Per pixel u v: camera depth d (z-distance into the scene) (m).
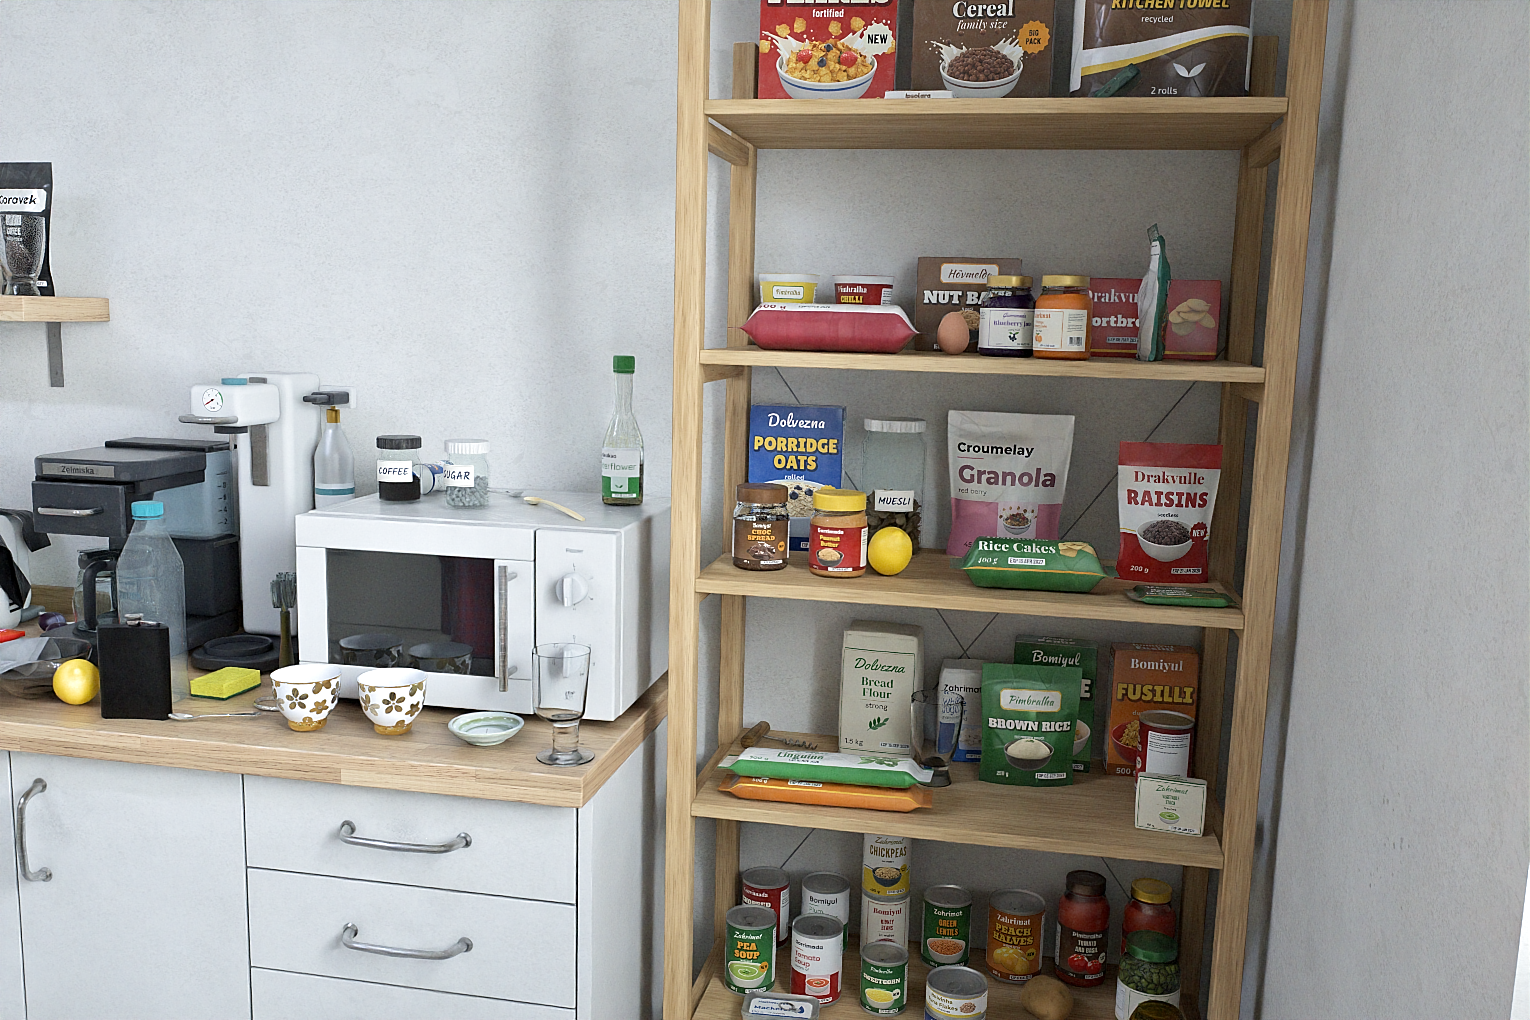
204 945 1.762
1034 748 1.858
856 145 1.894
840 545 1.739
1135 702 1.903
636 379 2.074
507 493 2.043
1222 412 1.865
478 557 1.749
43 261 2.143
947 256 1.954
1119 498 1.789
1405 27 1.274
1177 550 1.763
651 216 2.031
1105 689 2.003
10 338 2.282
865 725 1.960
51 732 1.712
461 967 1.691
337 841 1.699
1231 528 1.882
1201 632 1.962
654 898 1.944
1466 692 1.003
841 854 2.125
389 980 1.714
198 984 1.773
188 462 2.041
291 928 1.732
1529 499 0.902
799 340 1.698
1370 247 1.358
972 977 1.842
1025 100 1.557
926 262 1.872
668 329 2.052
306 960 1.735
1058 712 1.858
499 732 1.662
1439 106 1.153
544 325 2.091
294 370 2.186
